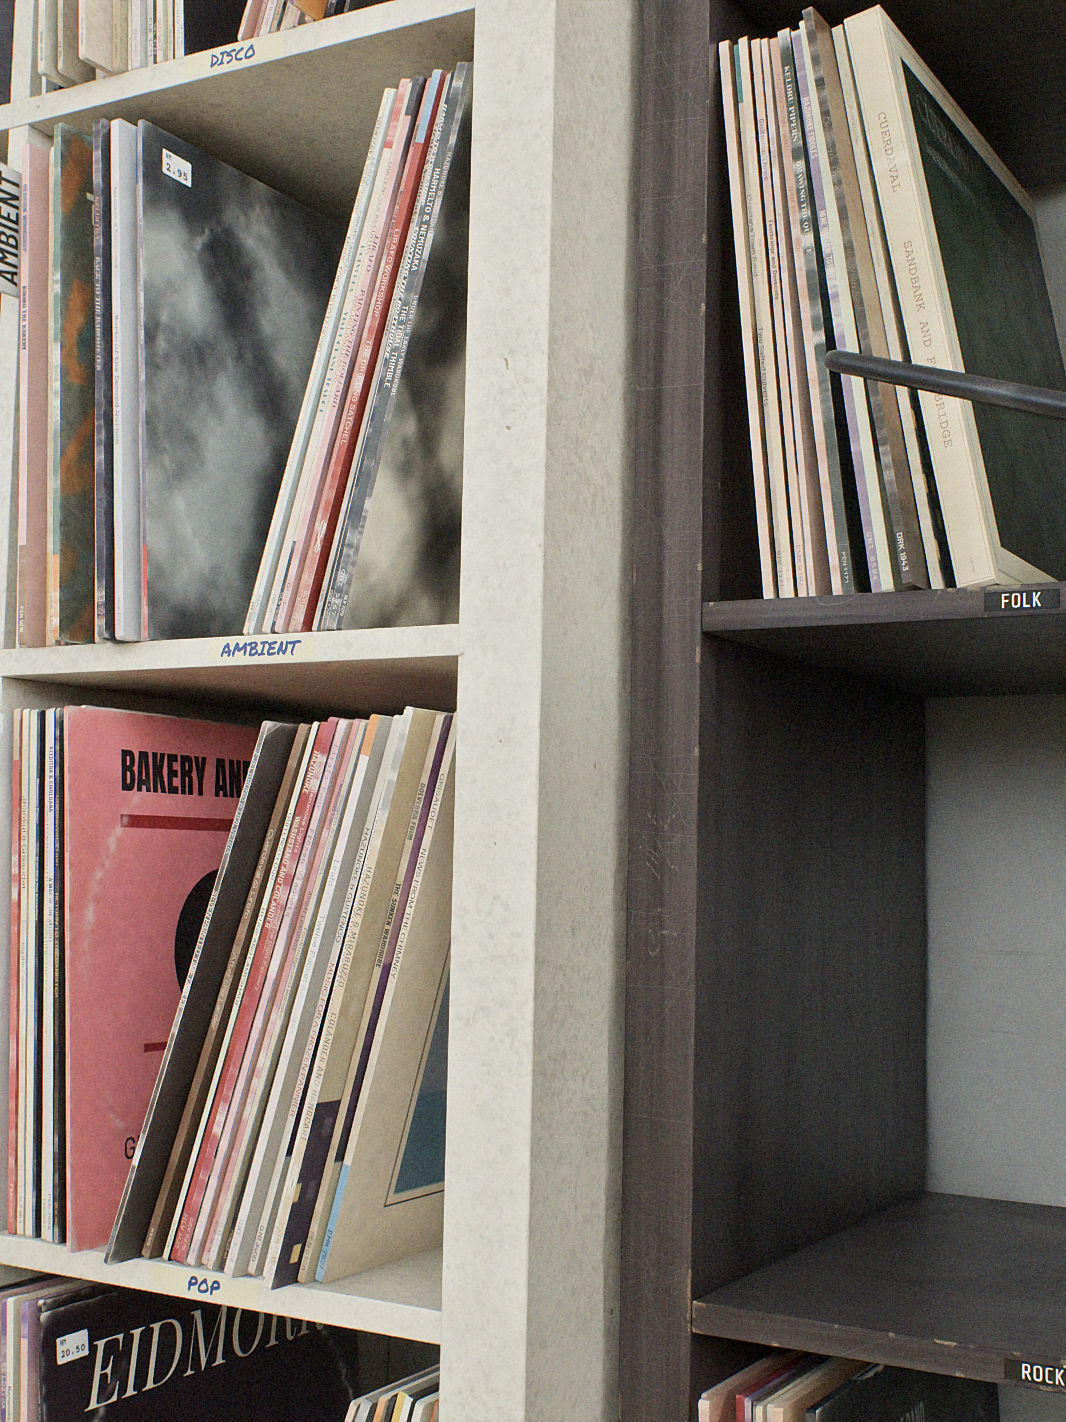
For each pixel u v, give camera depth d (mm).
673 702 957
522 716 911
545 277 926
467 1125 907
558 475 929
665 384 976
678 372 973
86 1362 1074
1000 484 945
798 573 945
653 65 997
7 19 1203
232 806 1177
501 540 926
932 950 1287
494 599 925
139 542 1055
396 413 974
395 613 1014
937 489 932
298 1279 958
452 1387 898
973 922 1273
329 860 967
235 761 1183
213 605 1086
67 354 1071
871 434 920
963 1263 1027
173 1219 1004
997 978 1262
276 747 976
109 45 1093
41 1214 1062
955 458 907
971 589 882
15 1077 1073
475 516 935
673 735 956
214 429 1102
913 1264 1021
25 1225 1064
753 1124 1000
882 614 904
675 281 978
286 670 1033
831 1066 1107
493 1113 900
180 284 1087
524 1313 882
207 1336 1168
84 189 1094
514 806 909
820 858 1099
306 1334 1255
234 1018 994
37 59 1143
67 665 1076
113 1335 1096
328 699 1217
